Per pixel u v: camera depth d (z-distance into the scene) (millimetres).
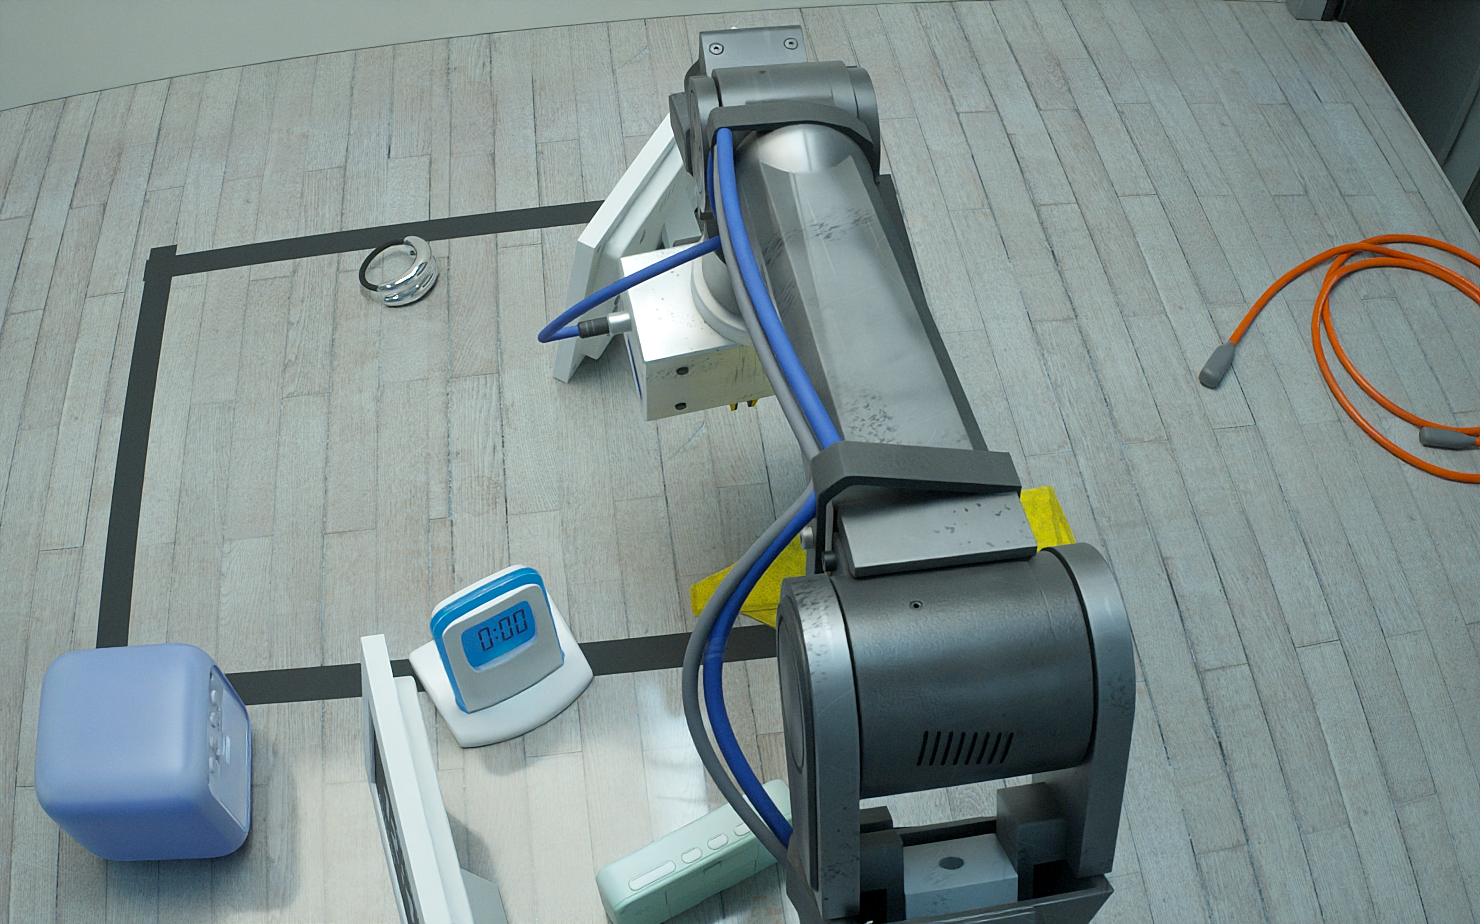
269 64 1116
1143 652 814
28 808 734
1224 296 981
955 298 972
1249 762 773
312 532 851
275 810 745
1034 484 883
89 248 992
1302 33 1178
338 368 926
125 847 682
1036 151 1063
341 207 1015
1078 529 864
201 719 672
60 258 986
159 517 855
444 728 779
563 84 1097
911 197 1029
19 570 828
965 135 1071
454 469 881
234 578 831
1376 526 868
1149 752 777
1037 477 886
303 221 1006
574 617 822
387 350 936
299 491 869
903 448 366
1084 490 881
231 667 796
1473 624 825
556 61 1114
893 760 332
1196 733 784
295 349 935
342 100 1087
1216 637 821
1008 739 334
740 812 394
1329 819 750
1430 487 888
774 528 368
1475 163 1702
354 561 840
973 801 760
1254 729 785
